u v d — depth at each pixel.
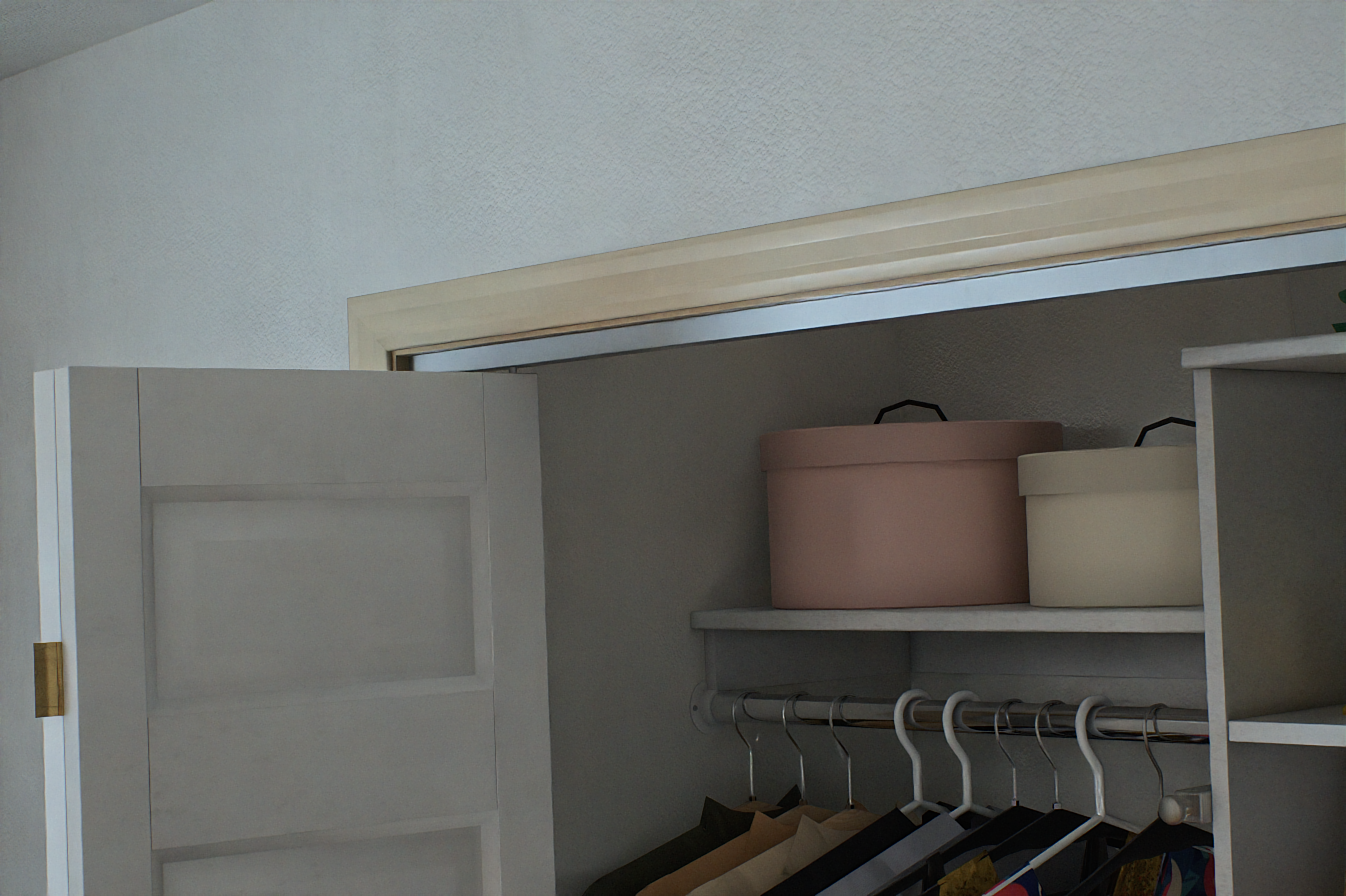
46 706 1.847
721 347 2.567
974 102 1.675
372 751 1.989
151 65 2.536
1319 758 2.083
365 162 2.237
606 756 2.422
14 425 2.777
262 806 1.924
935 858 2.134
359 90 2.244
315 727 1.957
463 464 2.059
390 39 2.206
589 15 1.991
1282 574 2.056
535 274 2.022
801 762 2.422
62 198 2.687
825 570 2.388
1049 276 1.644
